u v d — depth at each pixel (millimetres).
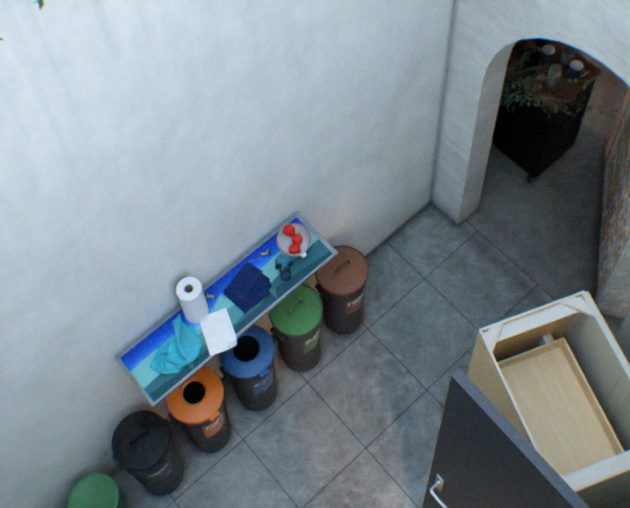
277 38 3396
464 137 4868
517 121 5388
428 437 4835
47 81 2698
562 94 5052
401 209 5399
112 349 3988
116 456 4266
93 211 3260
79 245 3329
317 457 4801
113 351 4006
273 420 4923
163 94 3125
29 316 3387
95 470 4651
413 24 4075
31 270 3219
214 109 3395
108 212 3329
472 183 5250
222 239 4070
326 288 4713
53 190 3030
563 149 5650
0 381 3522
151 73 3010
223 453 4834
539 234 5498
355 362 5089
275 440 4861
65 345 3693
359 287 4704
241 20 3174
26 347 3502
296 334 4572
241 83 3413
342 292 4695
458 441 3161
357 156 4519
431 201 5656
